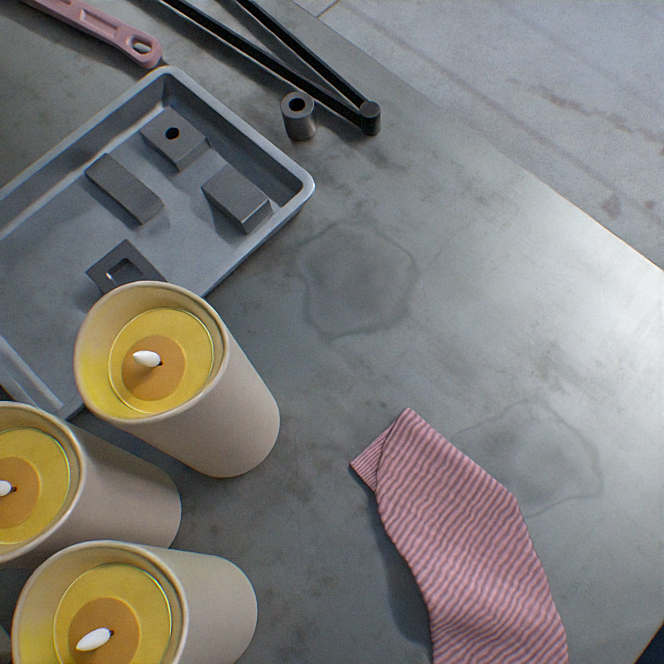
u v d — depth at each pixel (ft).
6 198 1.731
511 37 5.680
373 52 5.596
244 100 1.967
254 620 1.413
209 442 1.236
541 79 5.515
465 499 1.513
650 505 1.549
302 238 1.798
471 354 1.683
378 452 1.571
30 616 0.953
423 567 1.433
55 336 1.670
